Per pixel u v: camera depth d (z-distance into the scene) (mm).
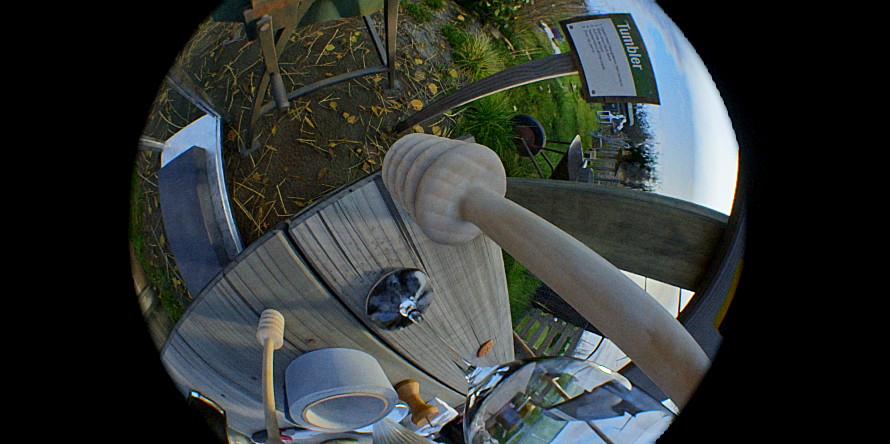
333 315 124
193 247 250
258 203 581
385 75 797
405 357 185
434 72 954
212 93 249
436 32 874
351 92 726
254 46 298
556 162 2274
